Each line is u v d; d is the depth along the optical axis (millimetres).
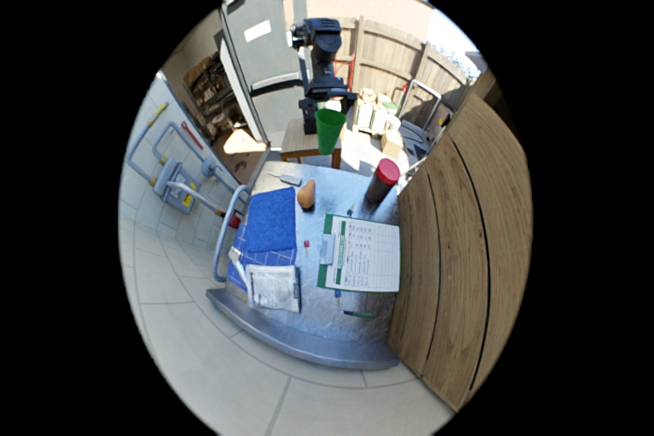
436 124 1468
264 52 546
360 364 195
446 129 189
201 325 147
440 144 225
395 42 798
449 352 87
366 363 195
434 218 262
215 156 809
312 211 438
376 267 366
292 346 220
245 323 228
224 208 1091
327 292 351
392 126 1547
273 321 306
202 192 745
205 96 1221
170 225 421
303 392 125
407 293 323
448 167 202
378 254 379
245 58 537
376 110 1405
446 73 704
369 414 75
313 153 634
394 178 305
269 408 68
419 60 857
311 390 135
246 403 58
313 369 202
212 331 160
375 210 436
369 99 1514
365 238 398
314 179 484
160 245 235
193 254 515
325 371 202
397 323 318
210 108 1540
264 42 454
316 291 352
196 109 1342
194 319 143
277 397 96
